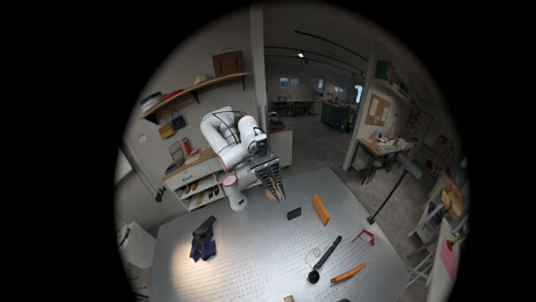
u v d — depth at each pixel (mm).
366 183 2214
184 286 442
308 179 1036
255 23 484
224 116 565
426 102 1933
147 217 1223
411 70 997
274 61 3449
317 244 671
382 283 493
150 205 1173
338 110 3907
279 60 3334
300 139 3469
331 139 3610
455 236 460
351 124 3958
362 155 2389
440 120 1888
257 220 767
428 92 1387
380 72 977
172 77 524
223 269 552
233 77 804
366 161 2169
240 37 607
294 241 683
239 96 1094
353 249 643
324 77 4908
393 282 482
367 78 1175
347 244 665
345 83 5470
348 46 1397
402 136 2584
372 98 1394
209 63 666
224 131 611
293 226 746
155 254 503
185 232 664
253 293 493
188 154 1138
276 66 3805
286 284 532
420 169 3090
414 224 1571
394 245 1371
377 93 1355
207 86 830
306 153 2895
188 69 581
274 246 660
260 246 657
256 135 326
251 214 795
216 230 702
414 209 1804
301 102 5072
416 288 898
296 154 2848
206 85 749
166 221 1516
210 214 779
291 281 542
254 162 365
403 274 497
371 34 595
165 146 931
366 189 2126
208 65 676
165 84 517
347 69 3526
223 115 558
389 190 2144
